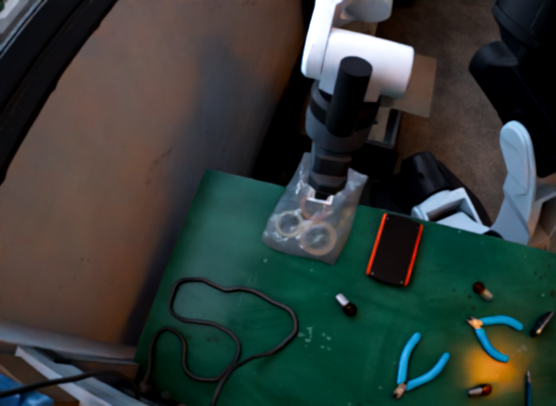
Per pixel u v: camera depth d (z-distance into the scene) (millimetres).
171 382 630
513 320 596
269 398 606
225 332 656
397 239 680
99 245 710
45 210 543
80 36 518
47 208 547
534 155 602
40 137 498
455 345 605
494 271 648
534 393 539
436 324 626
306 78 1896
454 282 651
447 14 2028
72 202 607
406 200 1378
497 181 1569
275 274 696
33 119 473
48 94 489
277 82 1611
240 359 639
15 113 438
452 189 1268
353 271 683
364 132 485
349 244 704
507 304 620
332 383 606
